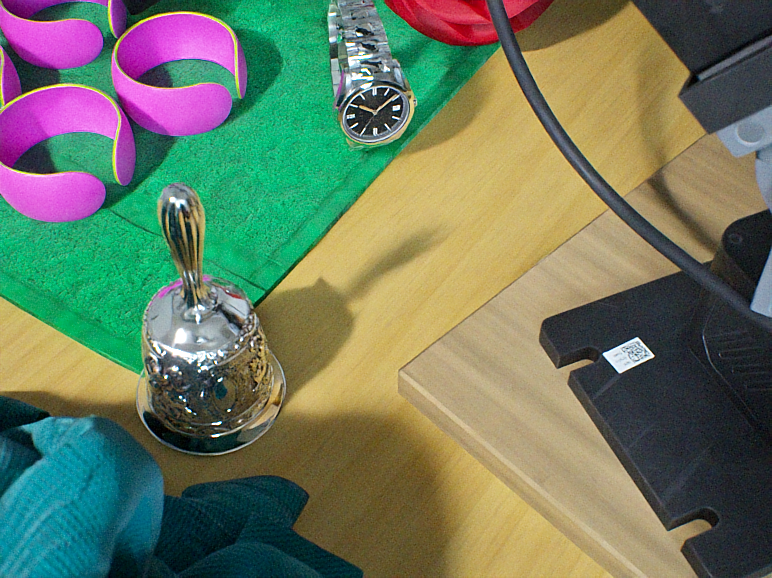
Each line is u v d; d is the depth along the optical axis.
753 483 0.363
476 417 0.393
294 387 0.424
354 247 0.476
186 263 0.340
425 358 0.412
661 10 0.288
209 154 0.514
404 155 0.518
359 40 0.453
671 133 0.528
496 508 0.386
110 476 0.250
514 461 0.380
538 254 0.472
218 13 0.595
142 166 0.508
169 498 0.354
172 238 0.327
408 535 0.379
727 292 0.350
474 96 0.549
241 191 0.496
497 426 0.390
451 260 0.470
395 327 0.445
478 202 0.495
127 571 0.284
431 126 0.533
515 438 0.387
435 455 0.402
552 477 0.375
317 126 0.528
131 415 0.415
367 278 0.464
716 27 0.283
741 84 0.283
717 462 0.369
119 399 0.421
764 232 0.366
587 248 0.451
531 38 0.584
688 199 0.471
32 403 0.420
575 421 0.391
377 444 0.405
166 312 0.367
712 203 0.469
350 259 0.471
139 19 0.592
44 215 0.476
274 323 0.447
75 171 0.462
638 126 0.532
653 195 0.473
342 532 0.380
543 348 0.414
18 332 0.445
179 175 0.504
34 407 0.400
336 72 0.516
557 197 0.497
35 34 0.541
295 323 0.447
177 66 0.562
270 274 0.460
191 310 0.361
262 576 0.317
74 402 0.420
